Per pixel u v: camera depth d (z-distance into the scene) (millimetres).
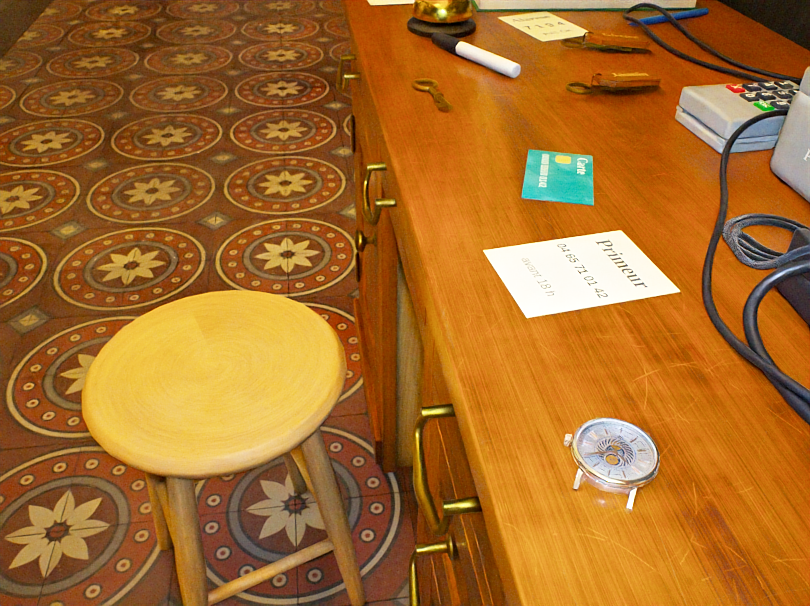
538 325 416
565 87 703
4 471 1289
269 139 2426
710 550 298
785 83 643
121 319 1641
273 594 1107
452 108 674
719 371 387
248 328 909
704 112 615
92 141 2396
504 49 815
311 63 3038
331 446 1347
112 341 884
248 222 1991
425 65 768
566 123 650
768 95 619
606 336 409
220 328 909
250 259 1845
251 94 2748
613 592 283
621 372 385
